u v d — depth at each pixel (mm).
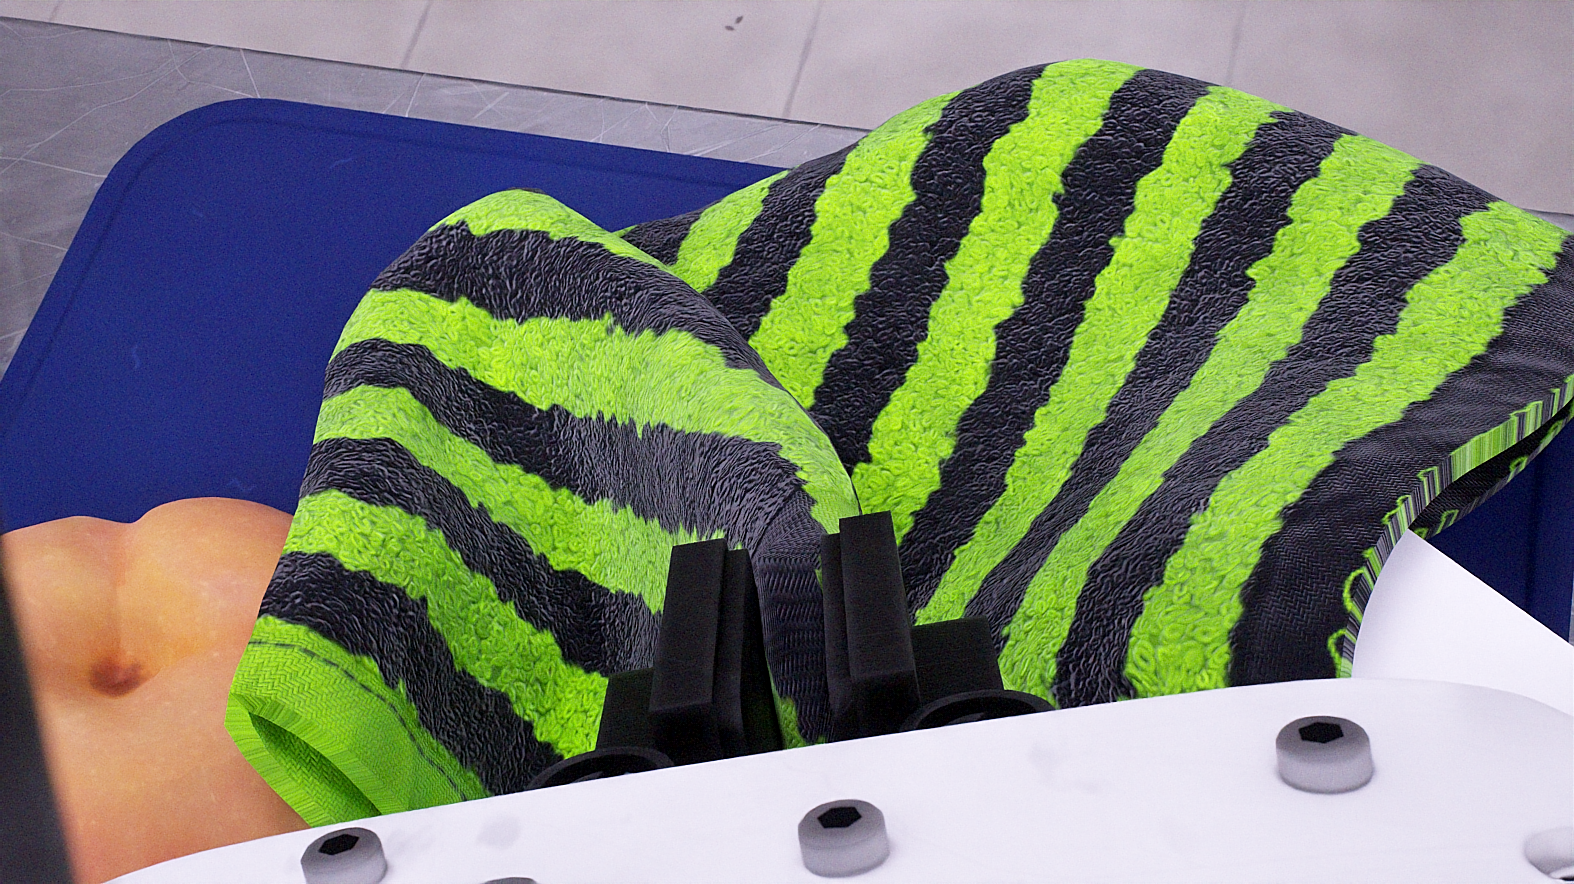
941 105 347
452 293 304
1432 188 314
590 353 287
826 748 123
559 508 292
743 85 1504
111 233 387
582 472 291
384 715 252
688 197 372
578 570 289
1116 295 318
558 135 386
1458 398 266
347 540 259
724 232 346
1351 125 1409
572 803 123
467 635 271
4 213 396
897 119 351
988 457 308
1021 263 328
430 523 272
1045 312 322
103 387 369
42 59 415
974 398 316
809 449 229
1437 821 105
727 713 164
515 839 120
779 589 195
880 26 1514
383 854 119
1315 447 254
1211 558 245
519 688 277
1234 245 314
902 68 1491
